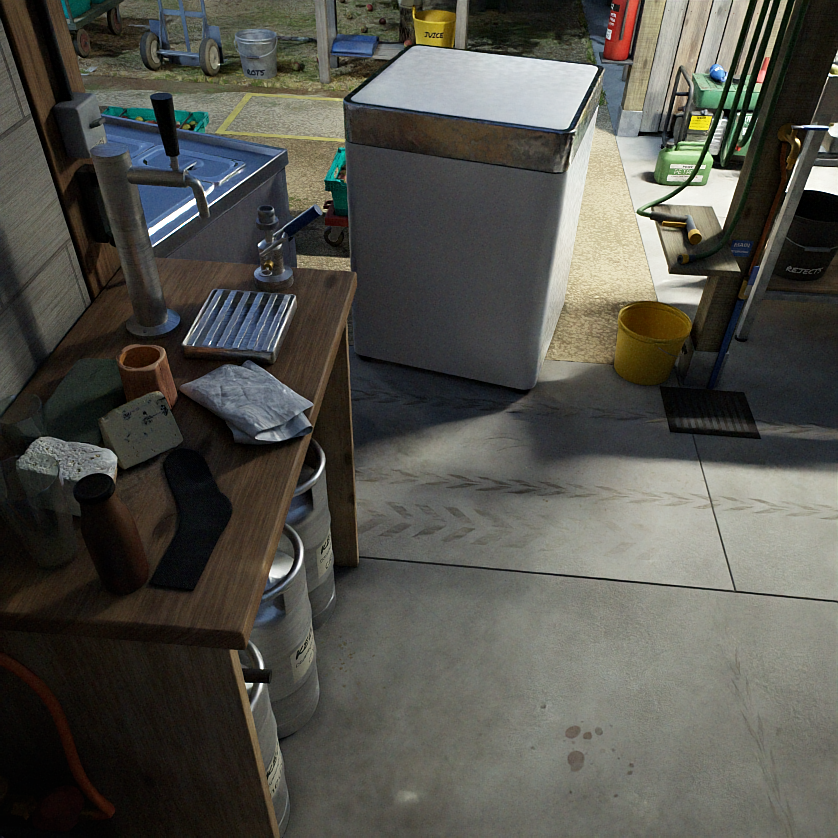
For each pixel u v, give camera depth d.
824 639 2.138
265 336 1.453
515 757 1.862
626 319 3.035
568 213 2.660
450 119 2.345
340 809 1.762
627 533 2.411
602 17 7.252
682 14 4.520
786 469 2.650
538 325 2.718
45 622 0.984
